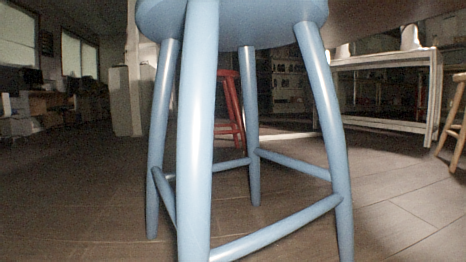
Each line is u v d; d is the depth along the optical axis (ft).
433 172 2.088
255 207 1.822
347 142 4.166
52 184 2.291
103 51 18.934
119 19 15.518
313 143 4.238
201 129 0.528
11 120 6.483
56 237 1.251
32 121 9.584
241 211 1.766
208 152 0.544
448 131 2.345
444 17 6.105
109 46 18.946
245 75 1.316
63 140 6.079
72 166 3.120
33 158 3.680
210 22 0.543
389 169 2.405
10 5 6.975
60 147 4.858
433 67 2.750
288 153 3.569
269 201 1.917
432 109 2.888
